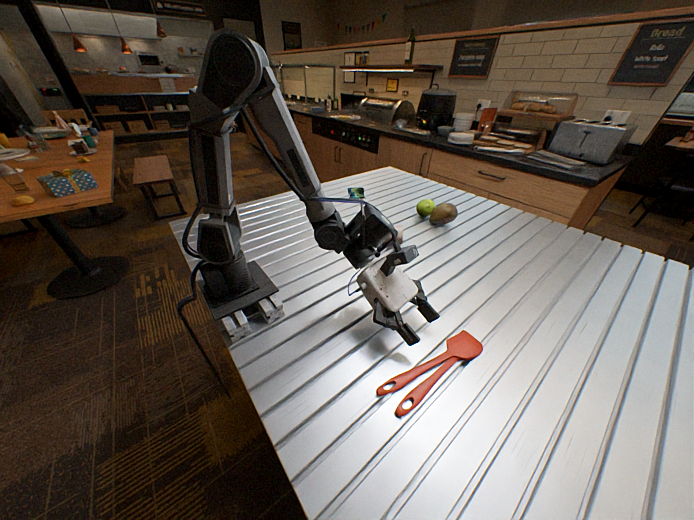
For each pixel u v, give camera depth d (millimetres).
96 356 1382
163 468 998
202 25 8327
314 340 493
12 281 1855
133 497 929
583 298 600
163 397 1214
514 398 410
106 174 1616
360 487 319
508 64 1924
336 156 2882
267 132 352
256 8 5729
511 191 1536
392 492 315
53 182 1276
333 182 1213
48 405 1177
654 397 415
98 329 1525
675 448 358
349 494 314
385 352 474
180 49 8168
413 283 505
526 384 429
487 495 315
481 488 320
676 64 1344
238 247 501
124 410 1165
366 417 394
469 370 448
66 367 1328
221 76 293
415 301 520
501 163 1510
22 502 914
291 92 4591
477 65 2081
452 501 310
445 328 522
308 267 678
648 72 1424
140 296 1753
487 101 2111
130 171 3905
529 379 436
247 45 279
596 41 1542
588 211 1623
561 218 1382
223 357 1390
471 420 383
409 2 5065
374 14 5786
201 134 343
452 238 812
